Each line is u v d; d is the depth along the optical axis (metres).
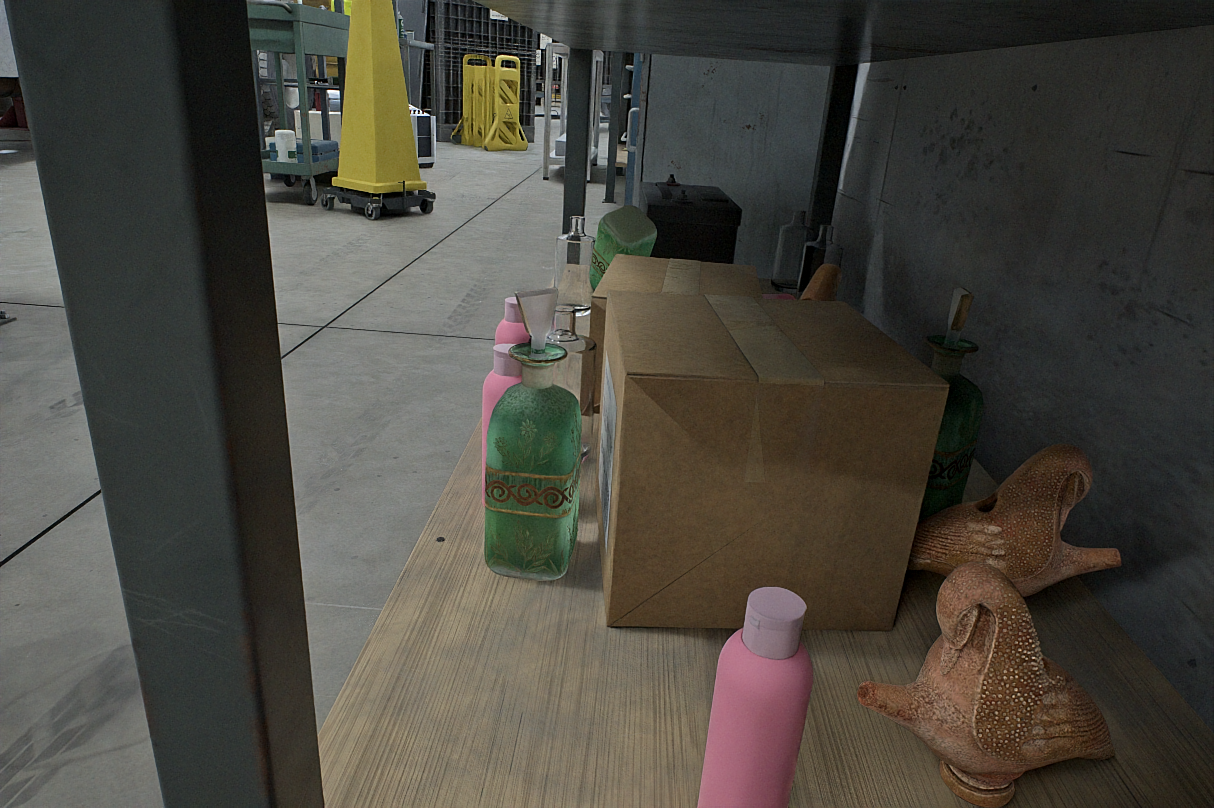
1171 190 0.766
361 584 1.051
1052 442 0.944
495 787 0.495
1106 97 0.887
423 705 0.555
